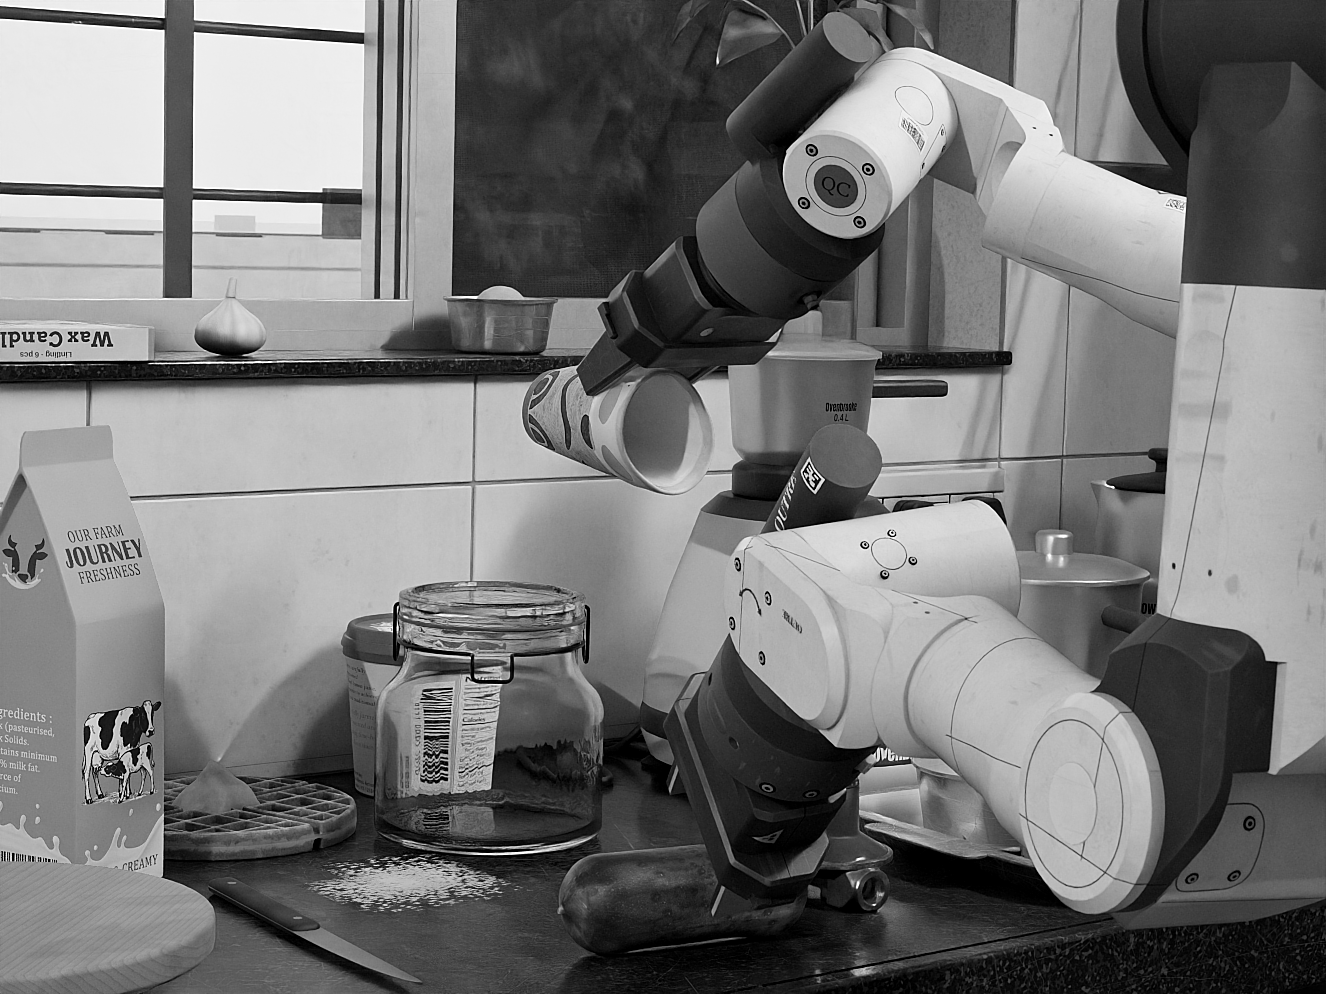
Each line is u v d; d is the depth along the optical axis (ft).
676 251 5.211
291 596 6.147
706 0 7.018
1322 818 3.154
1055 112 7.463
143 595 5.138
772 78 4.974
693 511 6.826
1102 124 7.577
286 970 4.619
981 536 3.949
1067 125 7.495
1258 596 2.999
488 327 6.450
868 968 4.725
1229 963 5.252
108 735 5.056
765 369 6.154
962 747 3.547
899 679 3.659
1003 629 3.628
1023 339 7.470
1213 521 3.033
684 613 6.230
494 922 4.970
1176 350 3.120
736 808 4.307
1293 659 2.992
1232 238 3.007
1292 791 3.135
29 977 4.035
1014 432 7.483
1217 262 3.025
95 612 5.006
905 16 6.766
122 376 5.799
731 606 3.958
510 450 6.472
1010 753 3.432
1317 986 5.528
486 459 6.433
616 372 5.382
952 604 3.694
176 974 4.229
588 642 5.656
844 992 4.644
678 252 5.210
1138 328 7.745
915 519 3.953
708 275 5.197
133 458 5.875
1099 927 5.045
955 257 7.569
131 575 5.126
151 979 4.174
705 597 6.177
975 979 4.834
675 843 5.643
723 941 4.879
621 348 5.274
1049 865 3.190
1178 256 4.717
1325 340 2.964
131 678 5.105
